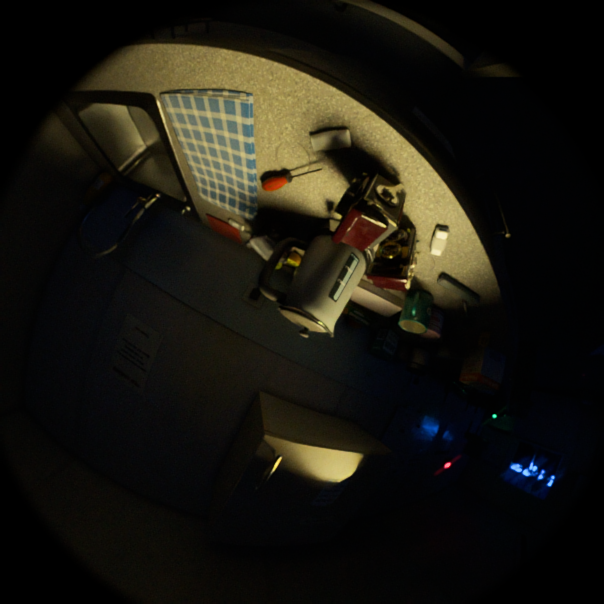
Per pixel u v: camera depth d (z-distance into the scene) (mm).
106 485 298
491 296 218
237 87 89
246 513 311
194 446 530
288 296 316
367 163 160
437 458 1180
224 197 333
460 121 240
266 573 299
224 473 461
